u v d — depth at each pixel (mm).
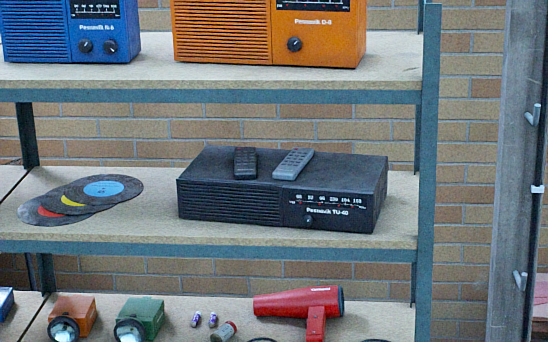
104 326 2224
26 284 3692
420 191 1786
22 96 1805
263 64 1821
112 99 1787
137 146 3417
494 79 3180
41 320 2257
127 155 3435
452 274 3472
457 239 3417
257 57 1818
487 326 1458
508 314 1402
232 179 1908
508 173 1319
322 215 1868
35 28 1862
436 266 3467
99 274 3638
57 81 1787
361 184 1865
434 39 1674
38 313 2309
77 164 3471
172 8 1824
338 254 1858
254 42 1808
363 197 1832
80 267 3636
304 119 3308
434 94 1712
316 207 1865
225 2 1803
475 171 3311
